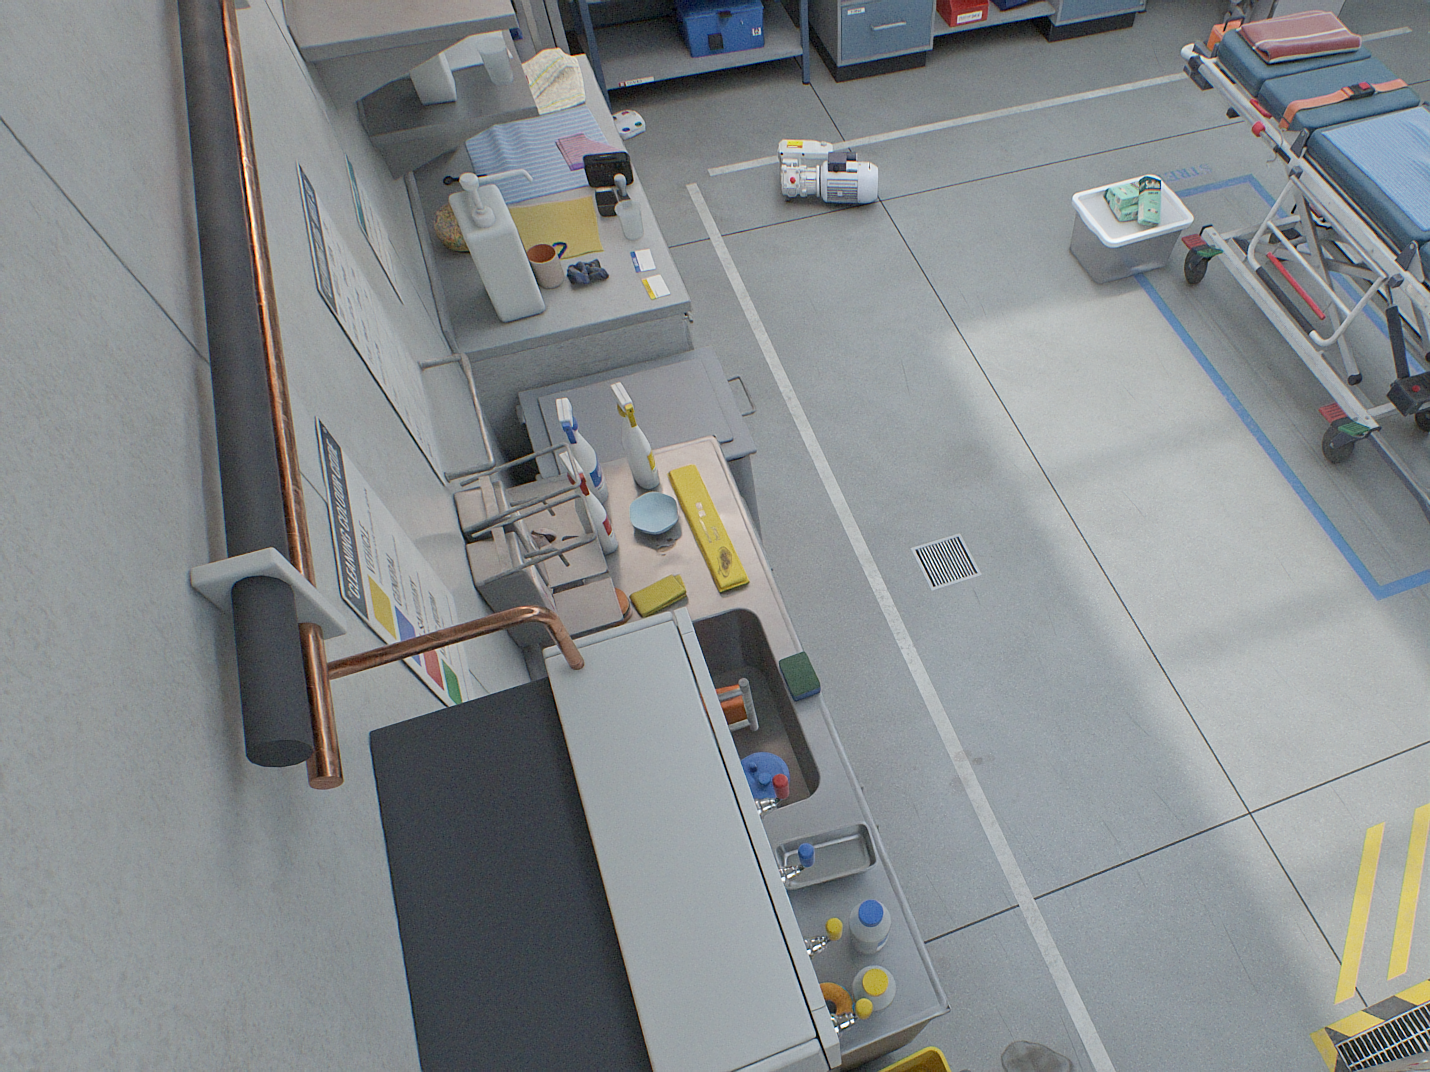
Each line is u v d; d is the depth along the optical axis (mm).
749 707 1065
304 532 707
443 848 767
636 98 4193
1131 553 3117
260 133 1138
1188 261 3719
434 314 2069
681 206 3857
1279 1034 2413
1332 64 3122
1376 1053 2401
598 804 770
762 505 3148
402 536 1141
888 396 3405
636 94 4207
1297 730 2830
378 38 1578
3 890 370
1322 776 2762
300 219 1189
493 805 787
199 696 564
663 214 3829
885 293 3661
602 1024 709
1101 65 4466
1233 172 4116
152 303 683
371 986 658
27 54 622
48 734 425
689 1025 692
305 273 1126
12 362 492
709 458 2079
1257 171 4126
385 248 1709
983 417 3376
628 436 1899
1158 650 2944
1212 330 3638
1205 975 2475
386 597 991
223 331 705
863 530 3116
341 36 1568
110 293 625
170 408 655
